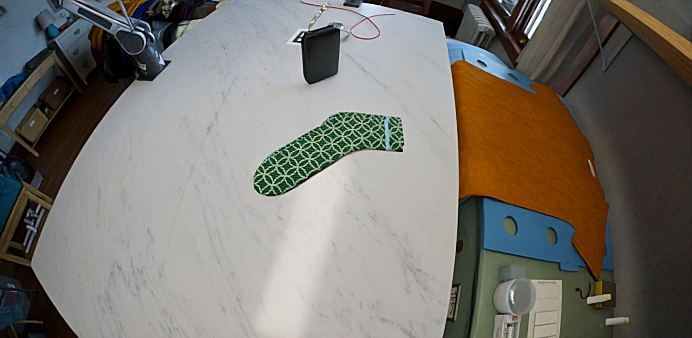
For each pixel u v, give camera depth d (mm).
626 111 338
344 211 331
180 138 380
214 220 311
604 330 232
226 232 304
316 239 309
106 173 332
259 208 325
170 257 277
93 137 376
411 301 272
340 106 431
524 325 277
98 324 197
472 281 369
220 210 319
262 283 275
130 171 339
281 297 268
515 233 364
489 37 1362
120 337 199
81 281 223
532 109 530
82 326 183
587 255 322
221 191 334
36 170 1142
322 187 347
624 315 220
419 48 568
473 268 382
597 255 320
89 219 282
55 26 1029
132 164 347
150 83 465
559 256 330
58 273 213
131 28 322
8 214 485
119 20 294
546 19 546
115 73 1299
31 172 1055
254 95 439
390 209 336
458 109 524
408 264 297
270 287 273
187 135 384
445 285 283
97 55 1134
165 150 366
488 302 304
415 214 333
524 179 411
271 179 341
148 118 404
